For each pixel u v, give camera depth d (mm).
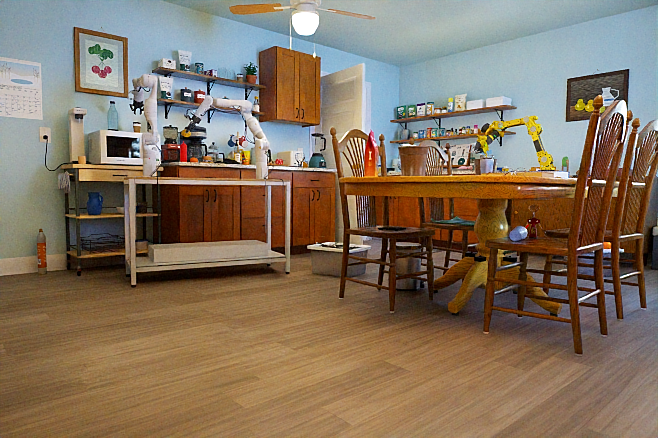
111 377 1669
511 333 2231
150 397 1514
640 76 4318
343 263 2854
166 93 4196
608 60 4517
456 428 1336
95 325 2293
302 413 1419
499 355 1932
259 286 3248
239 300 2838
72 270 3784
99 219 4001
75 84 3795
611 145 2027
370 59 6108
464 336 2180
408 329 2283
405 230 2724
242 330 2242
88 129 3899
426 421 1376
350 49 5700
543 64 4996
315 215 4855
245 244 3622
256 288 3182
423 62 6191
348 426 1343
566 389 1603
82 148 3691
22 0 3530
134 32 4099
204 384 1621
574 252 1920
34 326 2262
